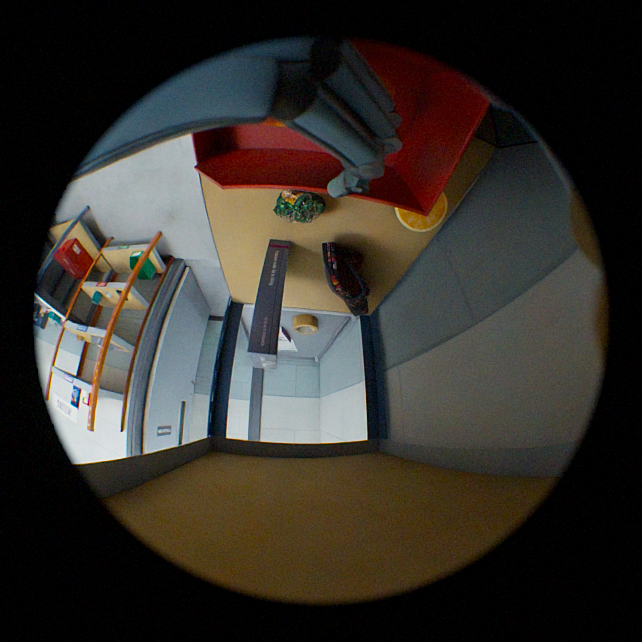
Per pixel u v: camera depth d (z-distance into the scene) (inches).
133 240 47.28
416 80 3.39
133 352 40.74
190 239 52.83
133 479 3.62
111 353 39.35
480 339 8.58
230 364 17.28
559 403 3.48
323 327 35.44
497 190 6.55
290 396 48.49
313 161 6.40
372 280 17.02
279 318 10.21
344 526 4.16
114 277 49.32
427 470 8.55
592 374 2.25
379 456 14.02
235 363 93.15
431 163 4.85
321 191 5.26
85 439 23.59
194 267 65.29
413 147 5.69
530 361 5.38
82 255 34.48
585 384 2.48
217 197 9.30
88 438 24.38
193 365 76.05
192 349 74.77
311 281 17.24
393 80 3.65
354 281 15.55
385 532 3.51
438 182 4.73
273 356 9.49
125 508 2.02
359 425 23.19
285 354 50.84
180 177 33.28
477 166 6.61
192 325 73.57
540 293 5.06
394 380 17.08
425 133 4.67
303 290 18.47
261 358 9.90
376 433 16.95
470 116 2.45
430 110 3.90
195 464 8.63
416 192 6.09
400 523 3.87
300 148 7.13
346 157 2.15
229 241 12.62
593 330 2.44
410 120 5.34
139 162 25.00
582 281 2.91
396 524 3.86
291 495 6.79
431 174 5.00
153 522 2.19
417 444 11.32
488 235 7.86
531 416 4.66
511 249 6.49
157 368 46.88
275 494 6.74
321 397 47.99
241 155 6.25
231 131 5.83
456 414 9.30
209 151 6.01
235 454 13.31
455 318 10.67
